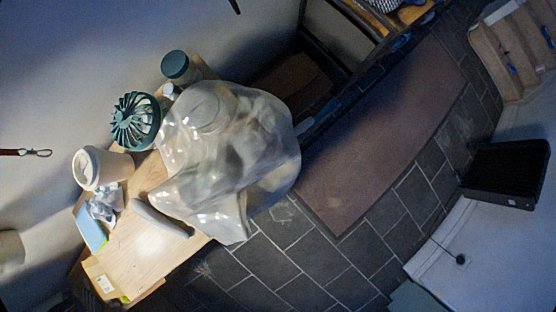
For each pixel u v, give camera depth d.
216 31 0.392
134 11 0.200
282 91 0.573
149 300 0.999
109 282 0.440
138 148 0.289
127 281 0.356
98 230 0.341
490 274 0.474
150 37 0.269
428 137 1.051
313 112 0.745
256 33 0.514
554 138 0.444
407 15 0.365
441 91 1.065
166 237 0.363
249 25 0.457
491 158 0.788
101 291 0.437
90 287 0.560
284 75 0.576
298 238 1.033
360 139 1.049
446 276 0.703
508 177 0.604
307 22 0.552
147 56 0.300
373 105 1.056
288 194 1.042
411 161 1.047
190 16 0.299
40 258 0.307
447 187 1.044
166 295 1.010
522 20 0.596
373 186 1.039
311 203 1.035
